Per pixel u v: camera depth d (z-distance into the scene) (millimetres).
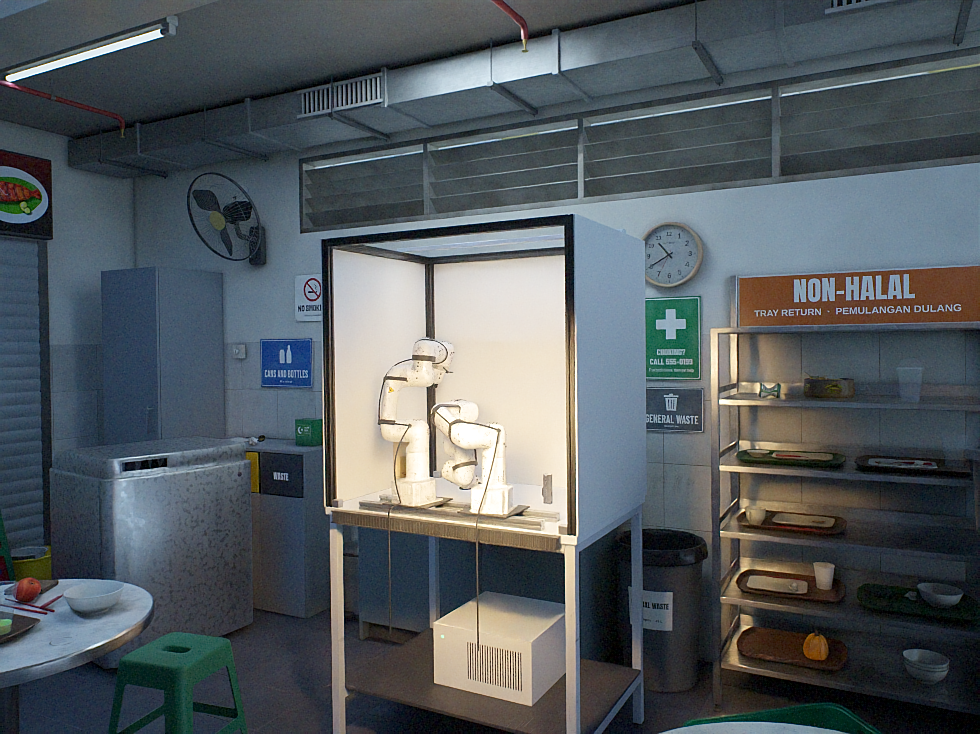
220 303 4810
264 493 4196
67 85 3873
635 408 2734
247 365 4743
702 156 3458
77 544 3524
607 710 2523
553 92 3488
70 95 4025
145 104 4186
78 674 3381
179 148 4383
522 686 2571
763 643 3106
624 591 3220
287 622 3994
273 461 4123
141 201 5177
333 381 2702
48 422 4671
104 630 1913
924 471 2680
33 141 4602
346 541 4348
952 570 2984
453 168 4056
